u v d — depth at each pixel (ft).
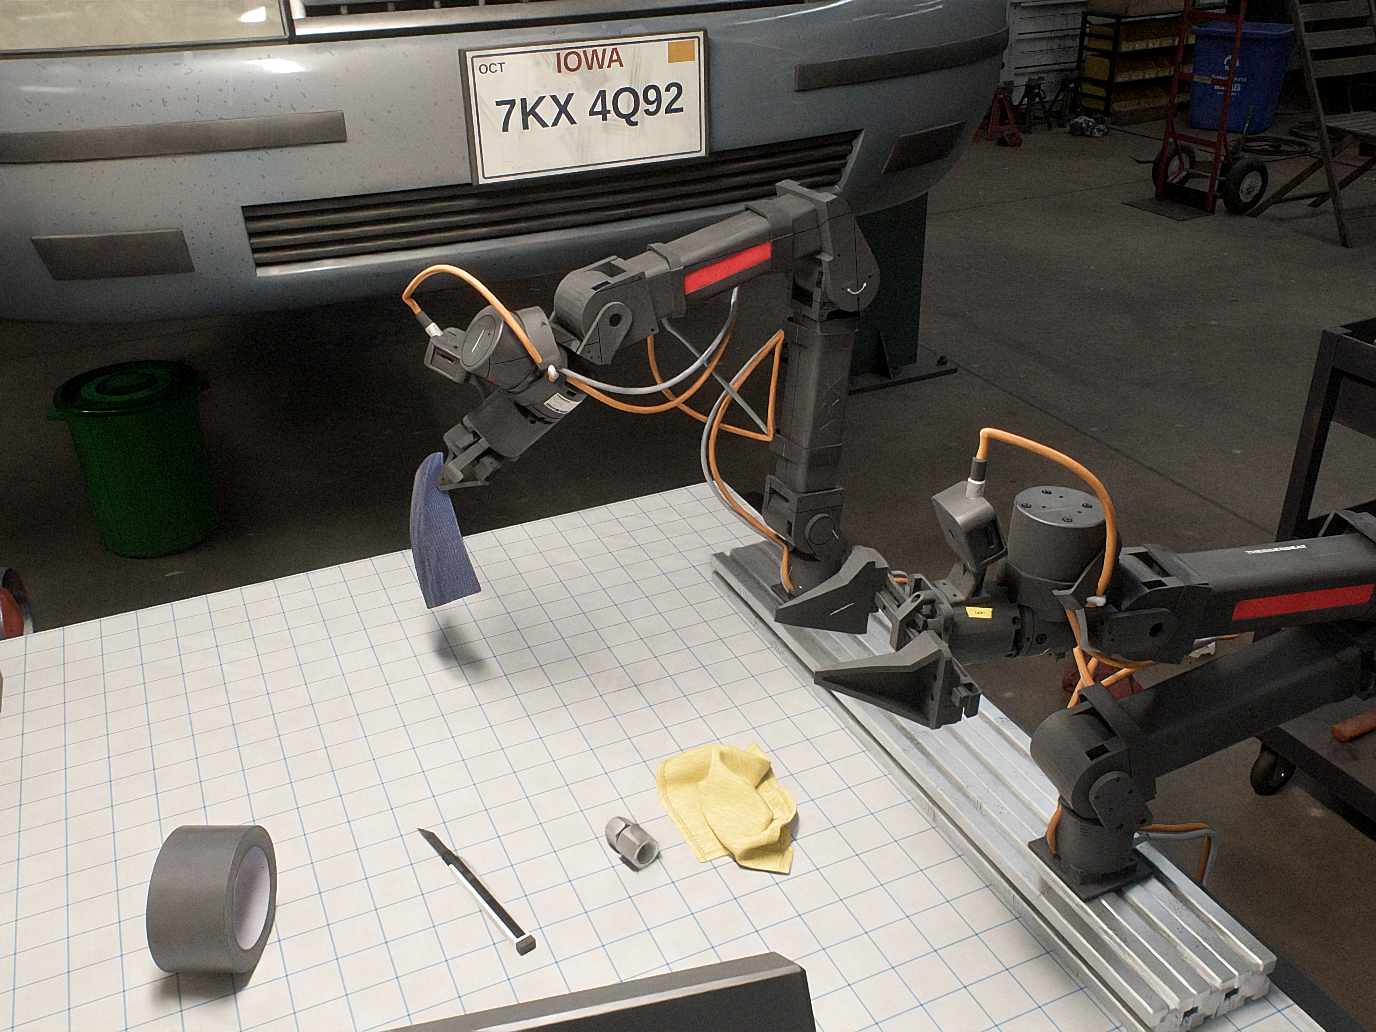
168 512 9.913
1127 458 11.253
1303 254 16.561
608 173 5.300
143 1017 3.143
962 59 5.986
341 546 10.175
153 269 4.897
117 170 4.606
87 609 9.410
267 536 10.357
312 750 4.069
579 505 10.710
